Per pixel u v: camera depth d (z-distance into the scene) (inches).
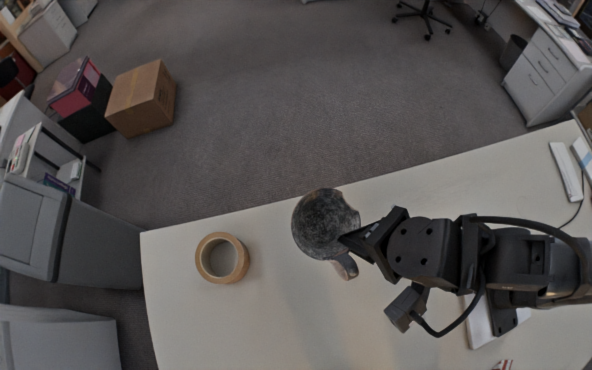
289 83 65.15
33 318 21.68
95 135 60.99
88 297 43.20
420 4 83.83
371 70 66.26
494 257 7.54
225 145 58.09
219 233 18.46
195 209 51.89
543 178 20.49
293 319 17.29
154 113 55.88
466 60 68.62
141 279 44.74
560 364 11.55
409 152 55.06
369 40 72.23
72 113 50.24
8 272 43.54
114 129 62.12
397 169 53.47
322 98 62.44
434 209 20.20
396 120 58.83
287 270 18.91
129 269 41.25
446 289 9.17
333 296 17.89
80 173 48.32
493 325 14.63
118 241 39.03
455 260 7.79
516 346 13.94
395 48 70.45
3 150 30.98
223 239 18.71
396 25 76.15
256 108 62.13
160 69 56.98
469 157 22.08
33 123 41.69
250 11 83.02
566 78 37.42
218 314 17.56
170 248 19.89
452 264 7.60
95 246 32.72
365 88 63.41
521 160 21.59
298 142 57.38
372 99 61.77
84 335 29.02
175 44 77.79
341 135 57.64
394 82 64.15
